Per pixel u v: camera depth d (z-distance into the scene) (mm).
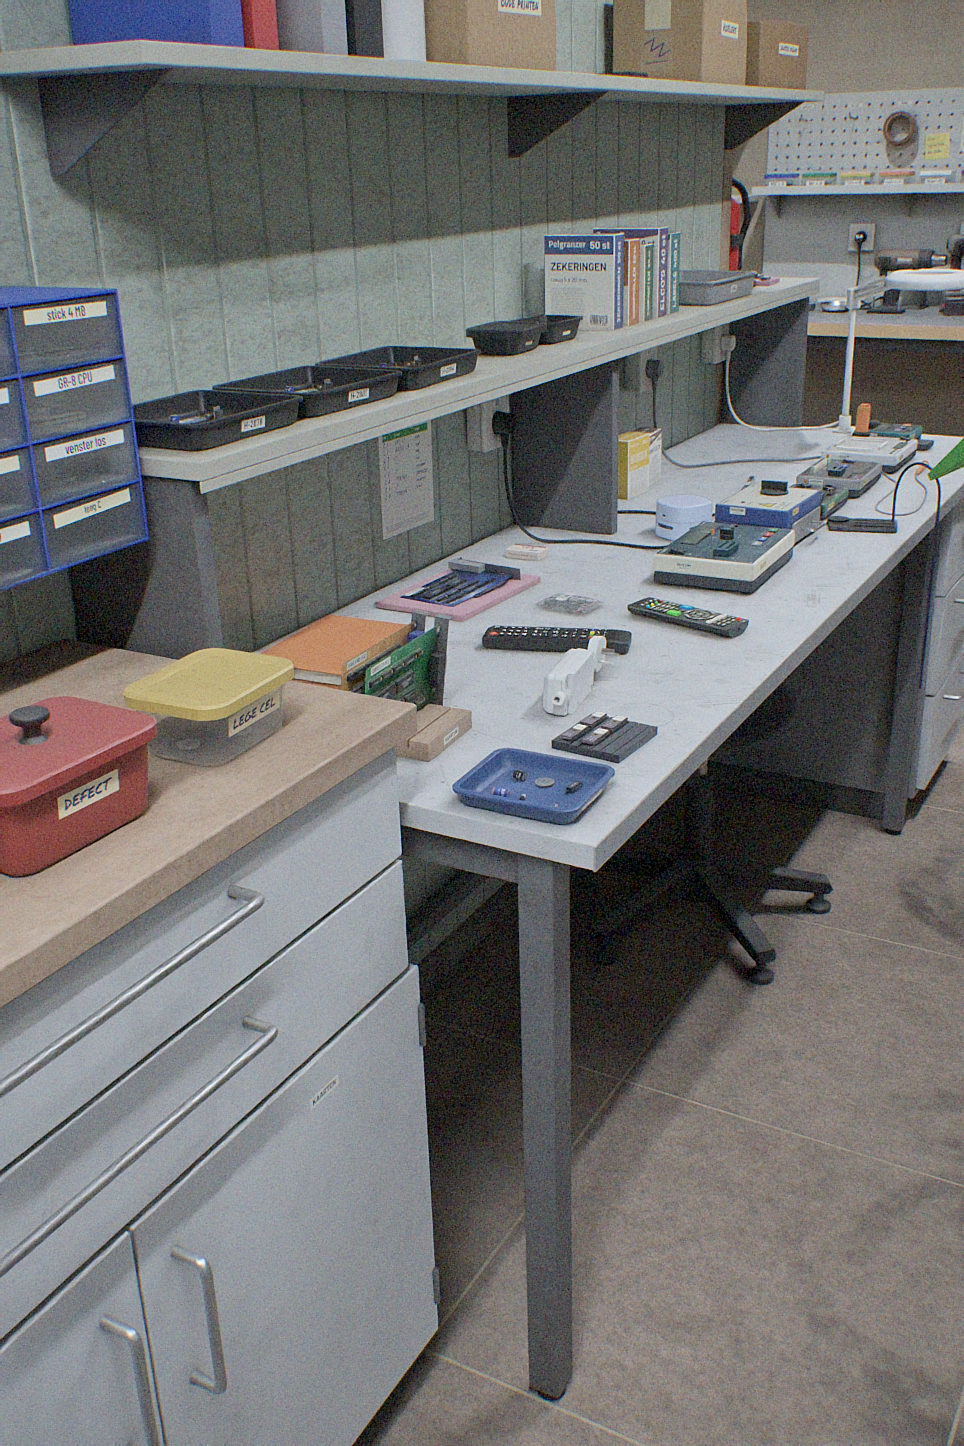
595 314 2276
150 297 1571
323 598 1966
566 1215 1532
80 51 1268
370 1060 1374
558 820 1328
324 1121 1316
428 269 2064
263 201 1715
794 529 2213
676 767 1455
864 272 4654
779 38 2676
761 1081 2166
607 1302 1759
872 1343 1687
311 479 1895
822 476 2544
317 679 1708
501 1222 1897
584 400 2275
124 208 1514
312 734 1254
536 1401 1623
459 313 2162
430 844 1417
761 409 3196
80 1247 1037
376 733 1262
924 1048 2233
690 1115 2095
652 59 2400
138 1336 1060
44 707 1054
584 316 2286
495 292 2249
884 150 4492
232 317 1698
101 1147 1039
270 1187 1252
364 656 1478
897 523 2355
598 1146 2036
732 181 3130
